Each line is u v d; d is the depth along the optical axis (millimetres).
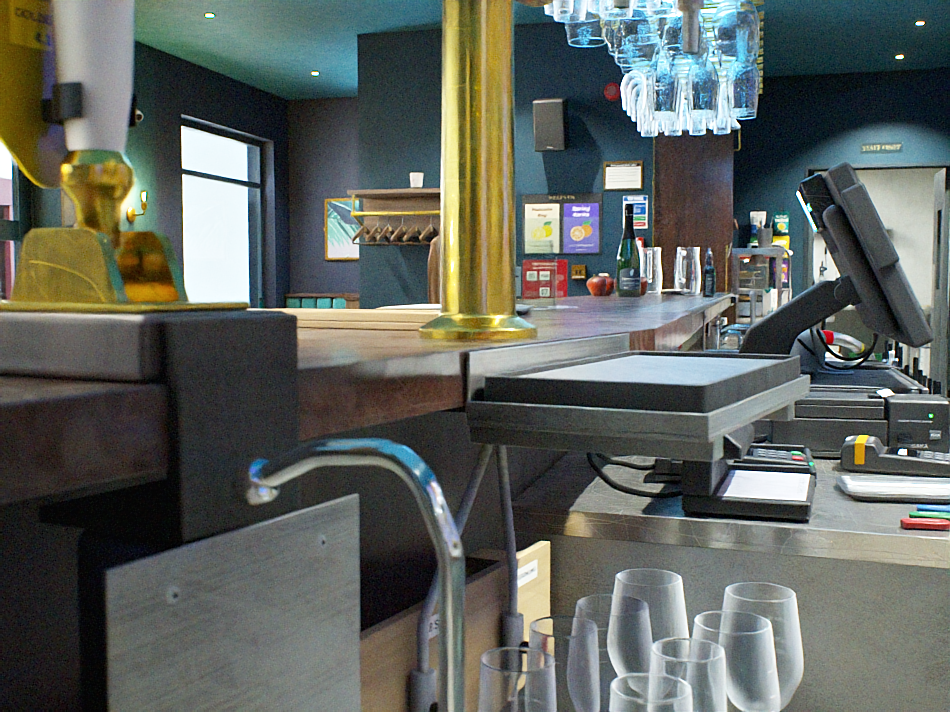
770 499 1121
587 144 6566
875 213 1583
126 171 568
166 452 500
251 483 524
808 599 1137
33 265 563
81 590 536
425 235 6446
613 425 706
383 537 978
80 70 551
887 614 1117
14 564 625
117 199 569
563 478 1366
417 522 1031
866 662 1126
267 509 554
